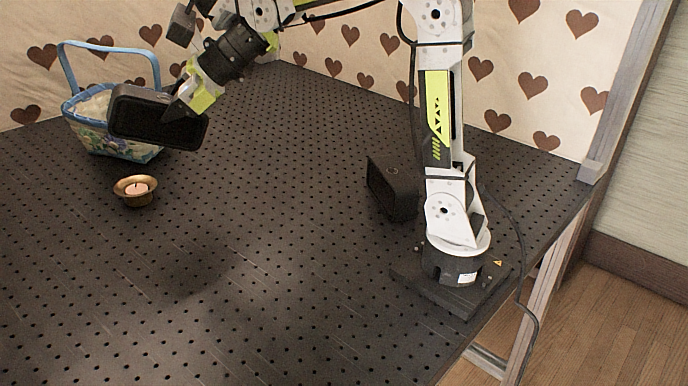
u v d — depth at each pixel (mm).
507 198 957
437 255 705
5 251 770
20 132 1110
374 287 735
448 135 618
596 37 969
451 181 654
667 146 1820
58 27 1114
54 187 927
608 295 2030
